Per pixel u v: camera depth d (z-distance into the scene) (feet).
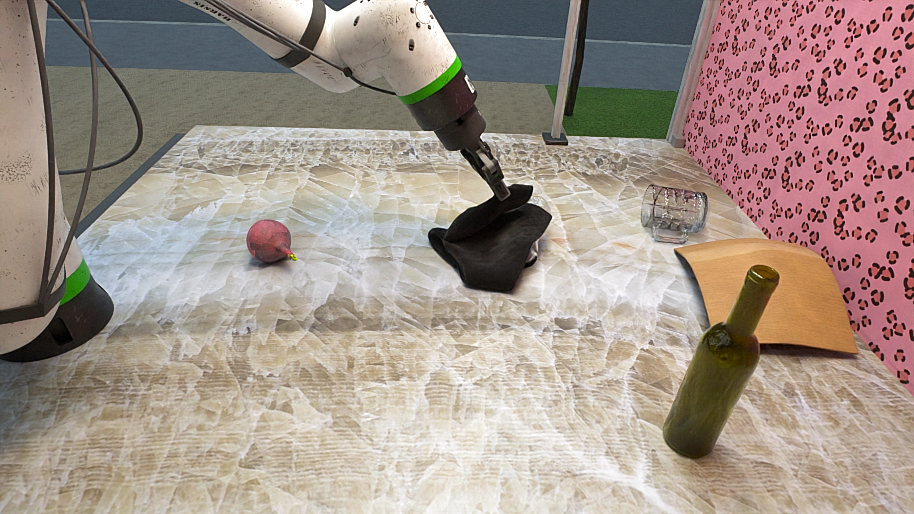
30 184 1.490
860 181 2.615
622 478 1.907
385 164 3.995
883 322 2.463
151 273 2.766
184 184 3.593
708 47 4.145
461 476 1.886
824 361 2.453
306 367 2.278
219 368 2.249
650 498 1.846
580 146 4.468
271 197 3.497
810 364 2.433
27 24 1.341
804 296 2.562
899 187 2.385
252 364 2.277
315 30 2.304
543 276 2.908
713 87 4.065
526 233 2.903
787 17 3.187
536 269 2.960
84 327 2.316
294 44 2.220
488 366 2.335
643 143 4.596
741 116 3.680
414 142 4.370
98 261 2.830
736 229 3.437
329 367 2.285
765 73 3.407
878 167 2.505
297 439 1.979
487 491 1.842
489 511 1.782
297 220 3.272
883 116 2.477
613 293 2.811
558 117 4.401
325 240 3.102
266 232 2.758
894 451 2.048
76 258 2.264
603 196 3.730
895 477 1.951
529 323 2.583
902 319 2.358
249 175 3.746
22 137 1.435
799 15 3.078
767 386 2.308
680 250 3.082
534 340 2.485
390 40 2.202
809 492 1.888
